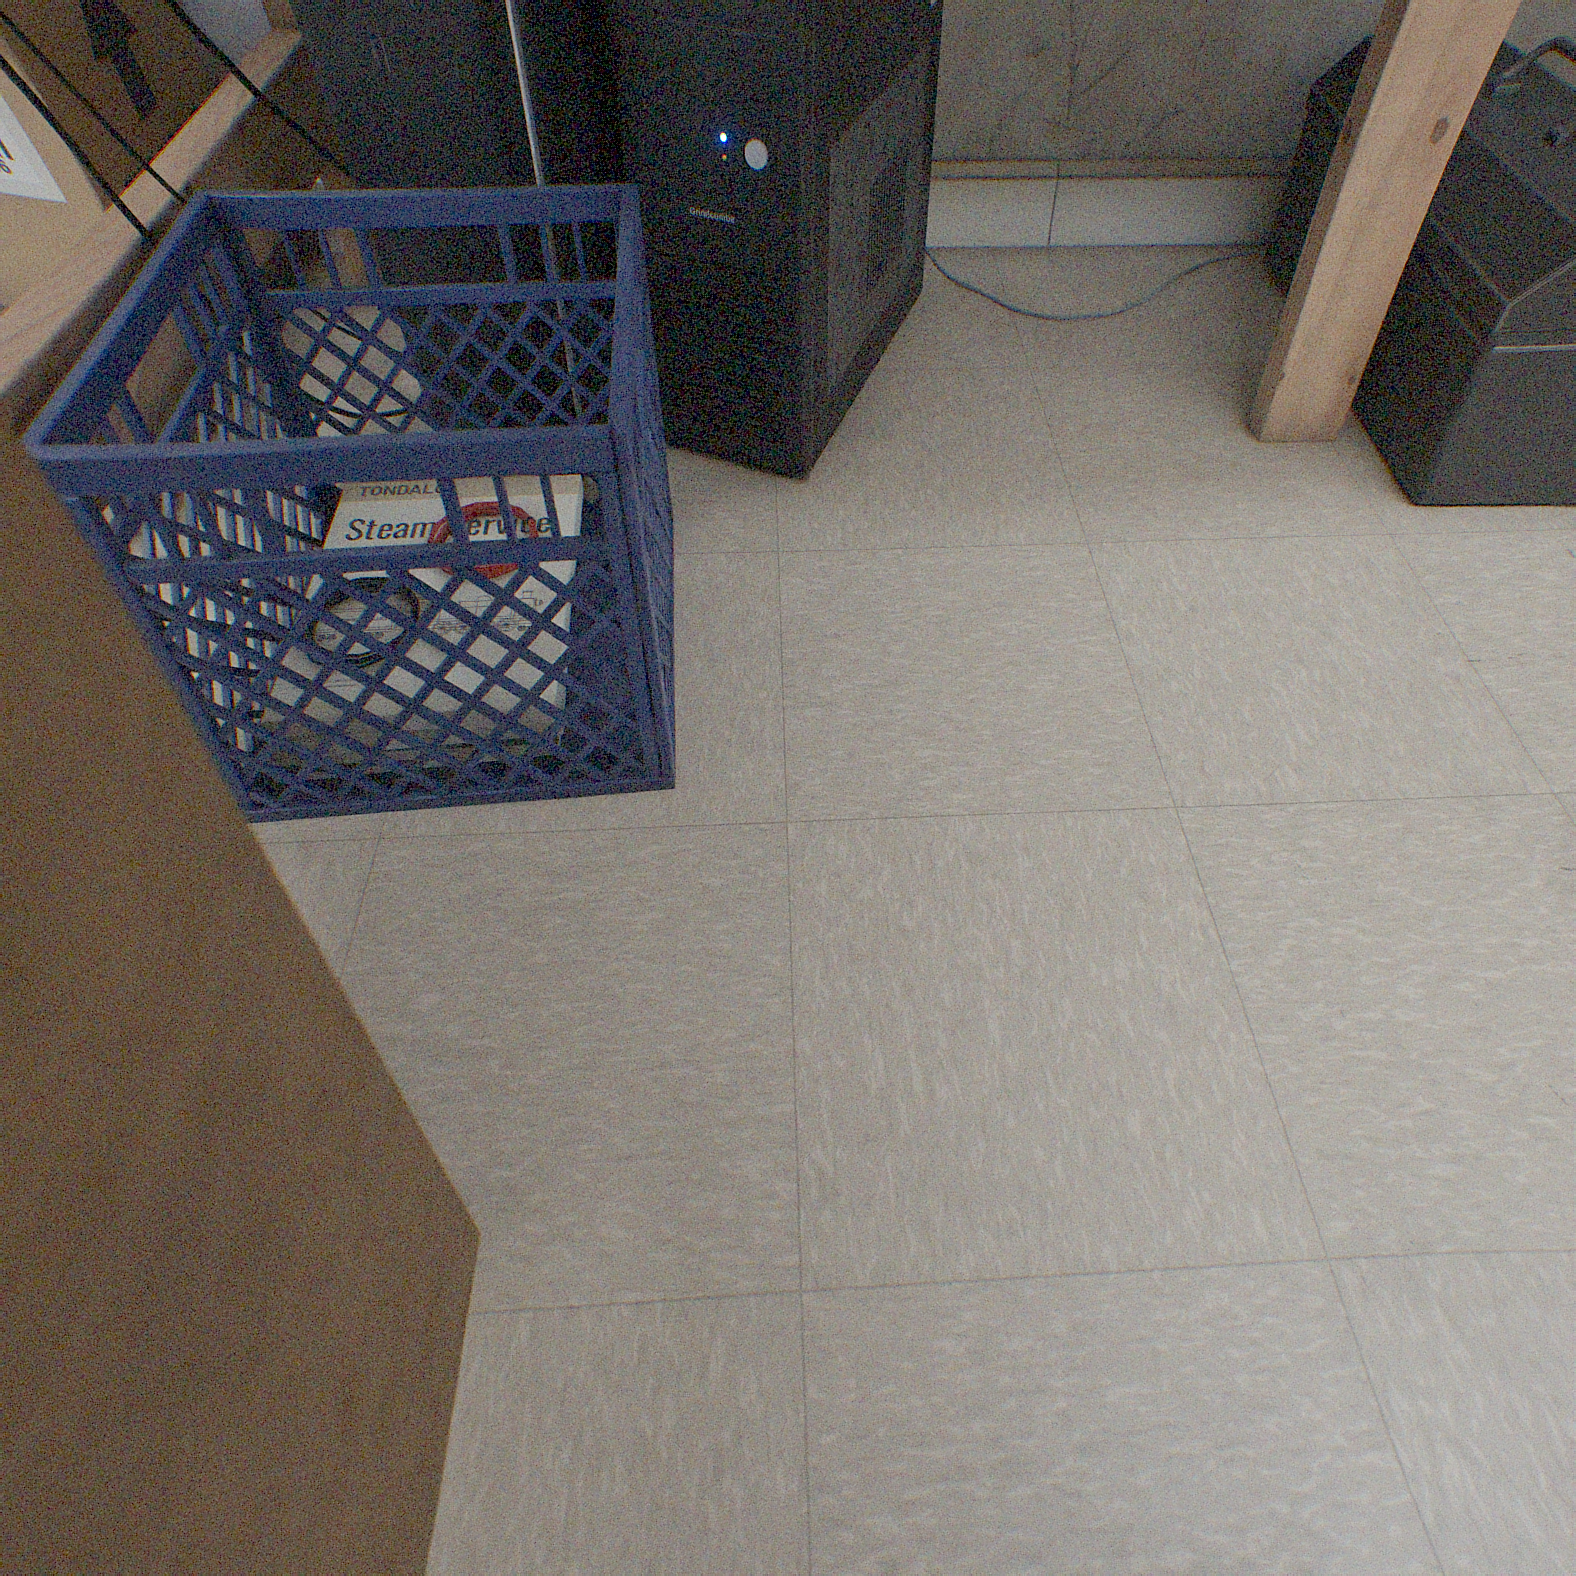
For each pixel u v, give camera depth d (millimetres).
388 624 811
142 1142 260
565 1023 667
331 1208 363
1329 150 1196
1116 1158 620
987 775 806
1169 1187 610
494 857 748
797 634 905
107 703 250
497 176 832
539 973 689
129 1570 263
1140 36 1248
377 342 858
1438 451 995
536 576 647
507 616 820
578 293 849
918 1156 617
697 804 782
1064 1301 569
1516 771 820
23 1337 226
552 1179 605
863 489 1042
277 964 330
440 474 590
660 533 851
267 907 324
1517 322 907
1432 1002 690
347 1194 377
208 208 766
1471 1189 613
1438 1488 522
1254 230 1399
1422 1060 664
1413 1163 622
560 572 856
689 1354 549
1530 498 1032
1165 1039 669
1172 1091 647
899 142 1053
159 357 791
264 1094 319
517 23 751
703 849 756
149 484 574
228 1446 298
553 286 843
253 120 954
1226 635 914
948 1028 670
